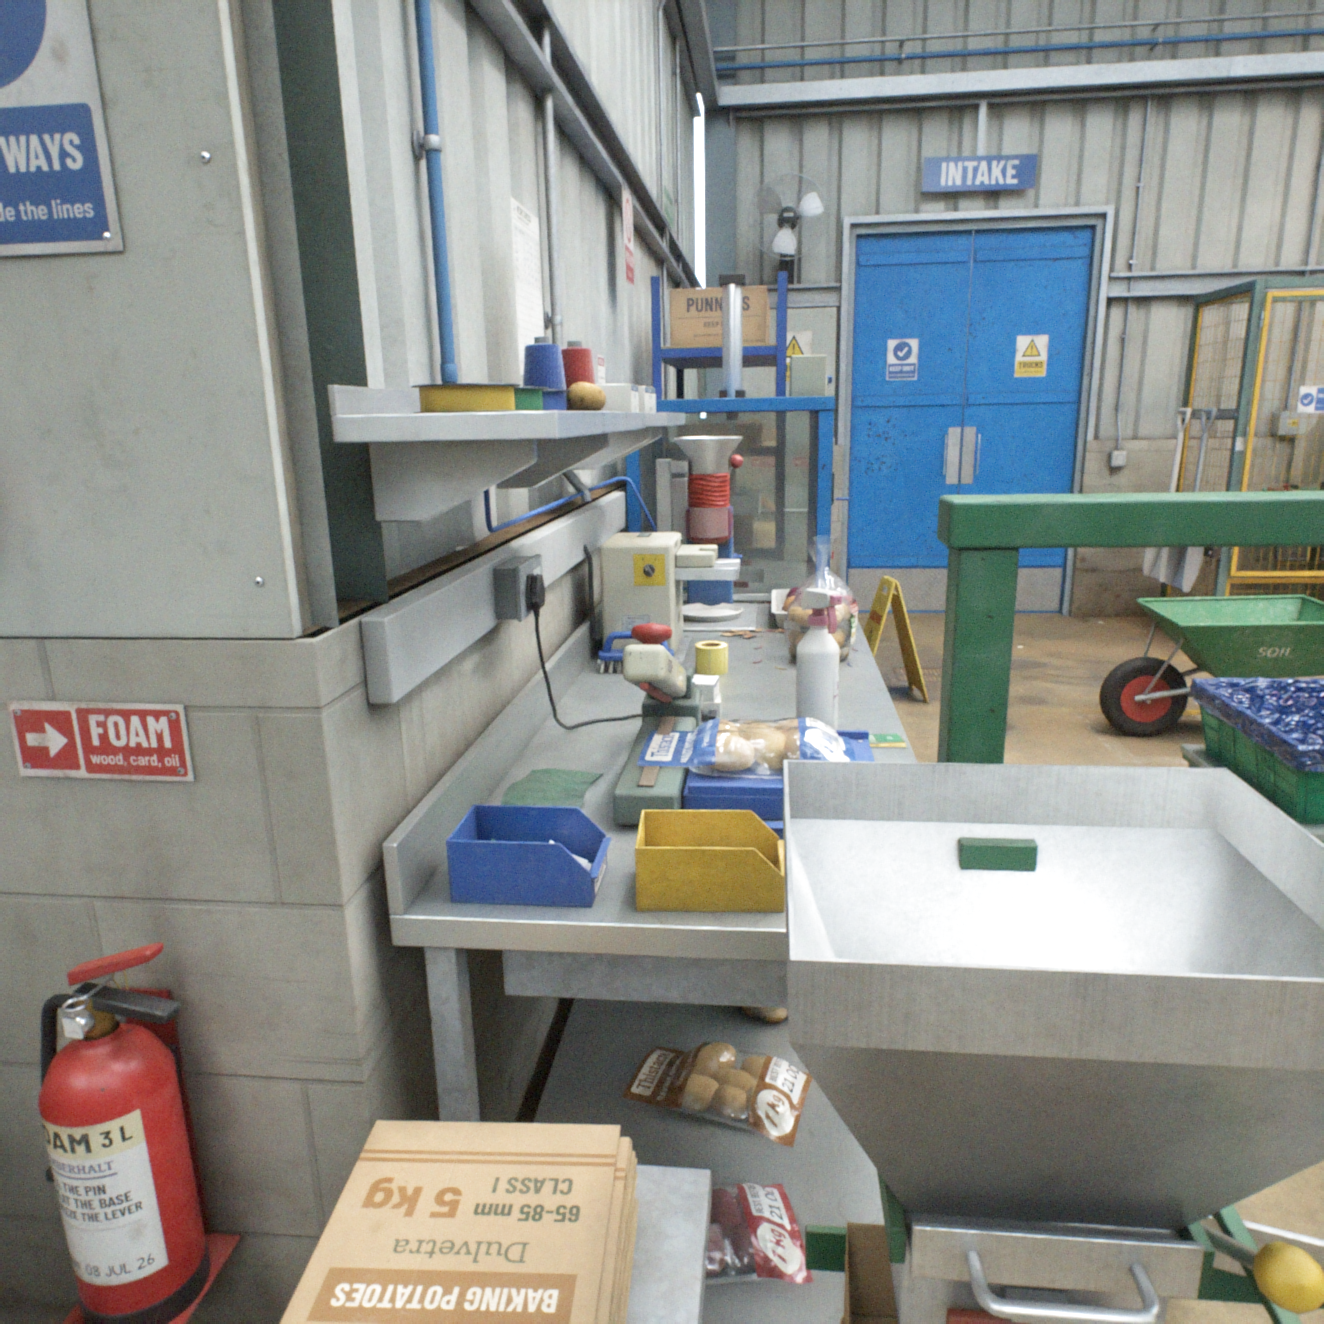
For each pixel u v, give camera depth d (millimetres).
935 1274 623
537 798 1452
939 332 6456
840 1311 1349
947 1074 518
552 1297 782
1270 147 5959
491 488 1803
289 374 971
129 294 908
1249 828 705
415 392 1226
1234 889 709
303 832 1035
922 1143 578
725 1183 1579
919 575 6880
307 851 1041
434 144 1392
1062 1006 488
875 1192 1554
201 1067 1131
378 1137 961
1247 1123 526
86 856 1073
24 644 1014
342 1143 1137
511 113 1962
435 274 1441
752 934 1074
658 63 4195
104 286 909
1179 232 6132
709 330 3552
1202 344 6282
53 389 940
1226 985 476
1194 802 755
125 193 885
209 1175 1171
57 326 923
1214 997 478
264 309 930
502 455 1087
